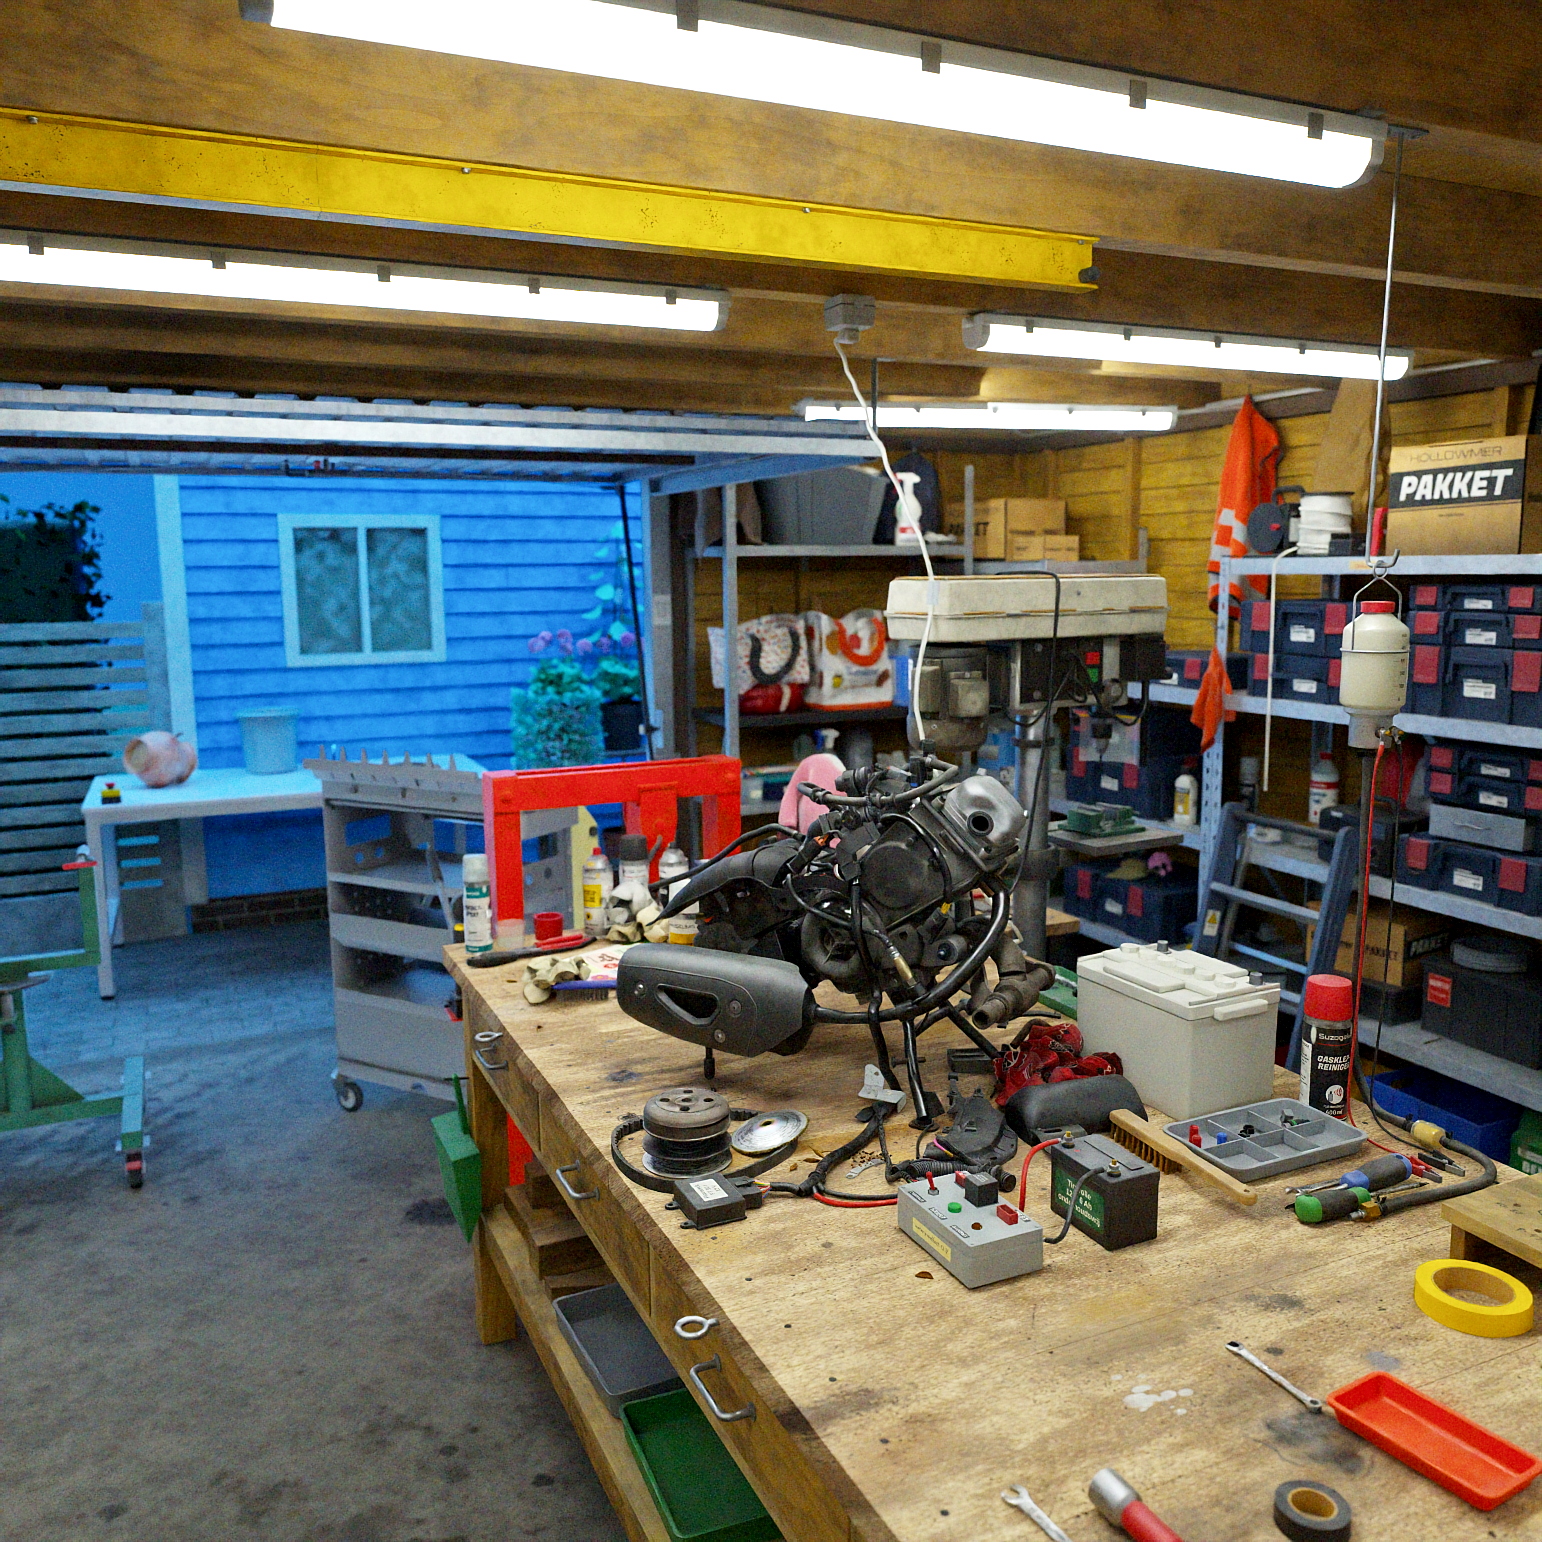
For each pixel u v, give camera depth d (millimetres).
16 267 2036
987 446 5511
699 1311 1537
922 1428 1191
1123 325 2905
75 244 2055
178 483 5731
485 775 3000
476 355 3499
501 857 2969
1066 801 4694
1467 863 3284
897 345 3351
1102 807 2864
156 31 1555
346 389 3934
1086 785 4599
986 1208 1491
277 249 2187
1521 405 3576
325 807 3880
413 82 1680
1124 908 4463
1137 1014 1899
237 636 5911
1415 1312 1368
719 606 5142
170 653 5798
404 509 6146
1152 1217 1514
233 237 2151
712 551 4754
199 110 1583
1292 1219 1565
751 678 4787
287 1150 3741
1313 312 3136
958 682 2481
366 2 1104
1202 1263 1468
